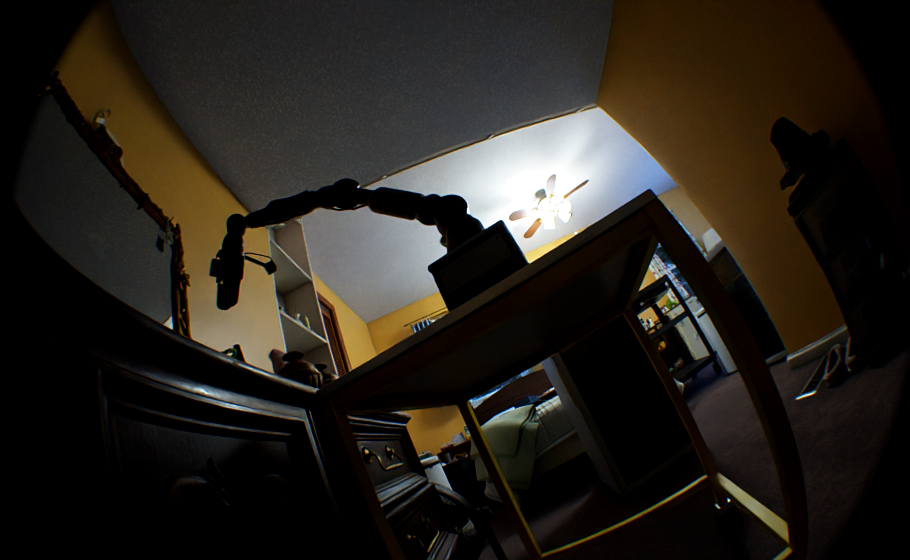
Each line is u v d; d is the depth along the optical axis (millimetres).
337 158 1573
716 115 1104
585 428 1439
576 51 1513
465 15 1162
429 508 873
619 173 3964
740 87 884
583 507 1383
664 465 1211
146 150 728
